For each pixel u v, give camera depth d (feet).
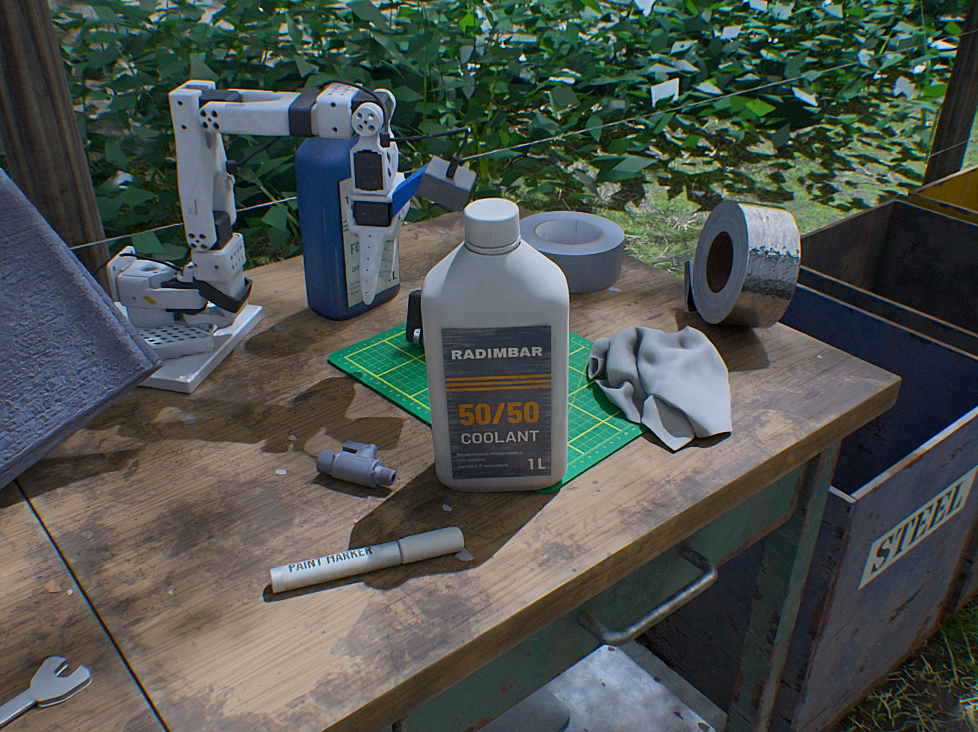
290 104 2.576
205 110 2.558
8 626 2.042
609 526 2.357
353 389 2.893
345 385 2.912
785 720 4.460
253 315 3.206
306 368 2.997
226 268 2.849
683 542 2.740
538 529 2.343
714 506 2.515
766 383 2.960
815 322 5.440
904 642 5.154
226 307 2.928
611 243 3.500
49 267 2.406
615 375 2.824
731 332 3.247
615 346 2.861
